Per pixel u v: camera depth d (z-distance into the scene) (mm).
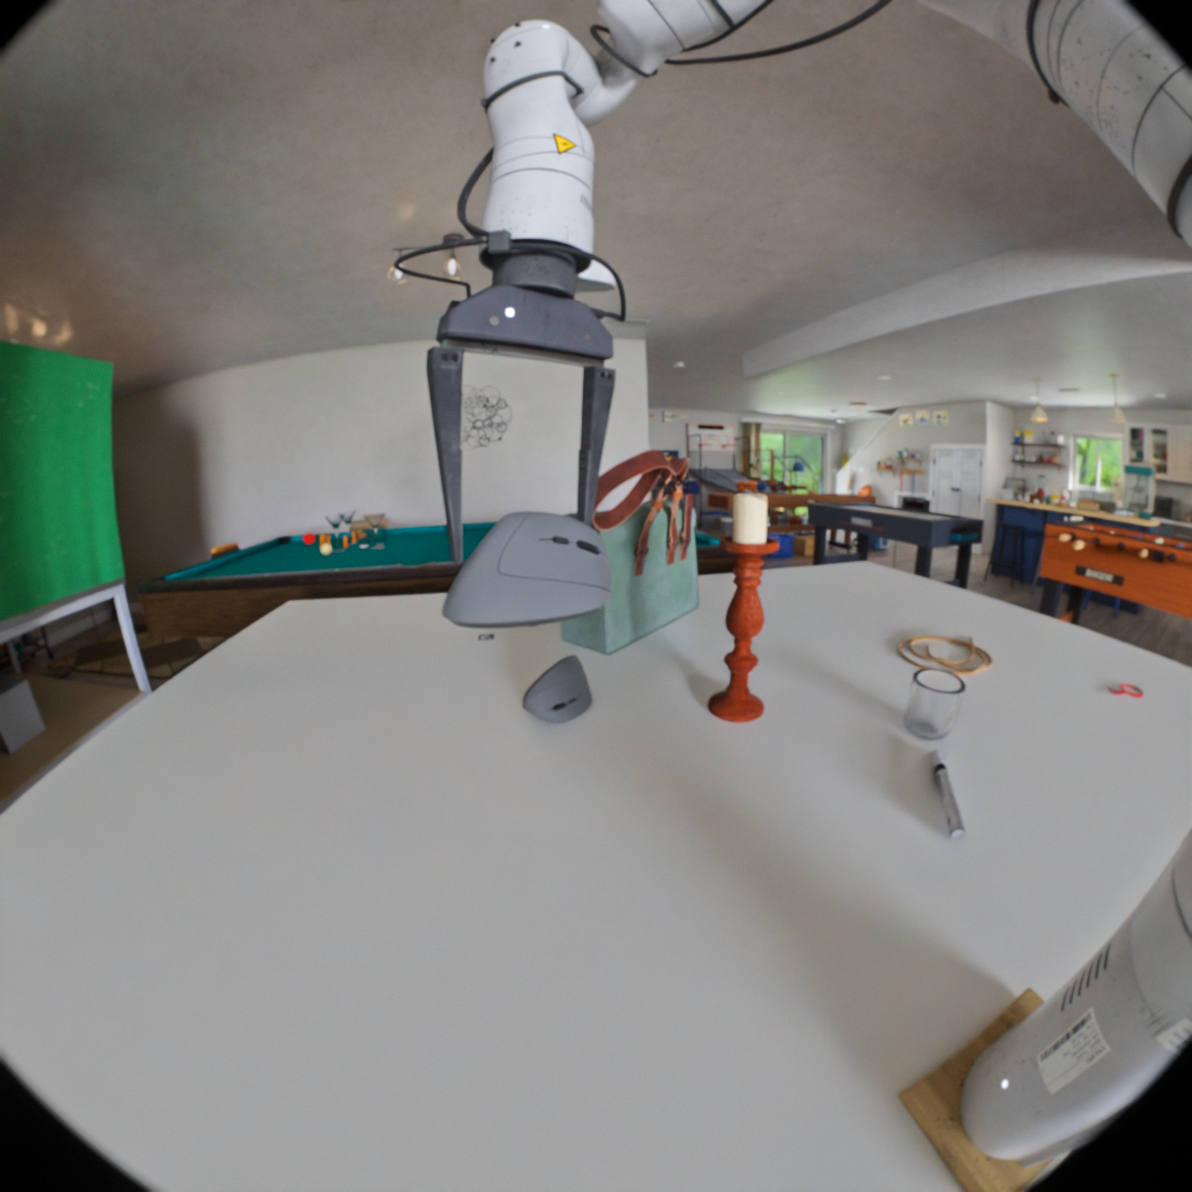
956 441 5101
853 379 4643
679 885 273
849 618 831
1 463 579
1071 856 166
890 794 329
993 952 132
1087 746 278
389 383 3339
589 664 694
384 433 3414
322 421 3275
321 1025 132
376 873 274
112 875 168
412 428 3456
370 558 1801
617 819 353
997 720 393
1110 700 332
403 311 2627
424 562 1679
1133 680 346
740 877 273
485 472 3651
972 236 1217
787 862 279
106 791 258
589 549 287
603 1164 70
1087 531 1267
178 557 3152
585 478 304
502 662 706
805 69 640
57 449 857
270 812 317
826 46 526
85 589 1037
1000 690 456
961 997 113
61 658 1812
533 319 237
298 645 752
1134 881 98
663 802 372
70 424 912
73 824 192
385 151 1023
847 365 4038
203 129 580
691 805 365
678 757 442
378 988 172
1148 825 132
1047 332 1865
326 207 1269
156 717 428
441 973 193
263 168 896
